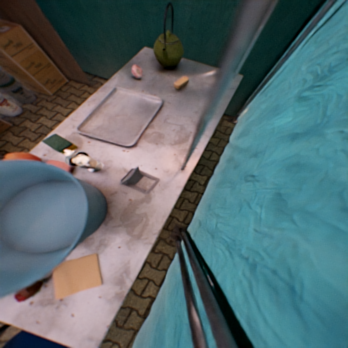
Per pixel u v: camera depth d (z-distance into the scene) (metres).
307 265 0.226
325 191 0.263
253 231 0.380
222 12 0.782
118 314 0.912
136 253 0.369
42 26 1.059
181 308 0.519
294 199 0.318
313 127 0.395
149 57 0.652
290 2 0.674
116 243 0.374
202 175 1.310
